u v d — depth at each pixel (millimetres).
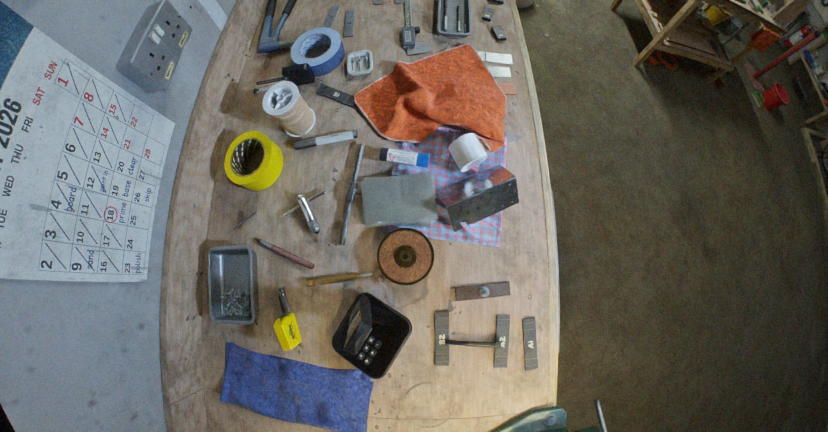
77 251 228
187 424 352
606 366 1232
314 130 563
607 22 1824
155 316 360
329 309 477
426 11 650
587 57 1714
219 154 548
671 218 1437
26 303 147
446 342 453
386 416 429
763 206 1463
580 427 1148
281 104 483
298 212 520
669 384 1183
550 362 455
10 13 103
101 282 264
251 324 464
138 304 327
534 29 1762
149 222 366
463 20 639
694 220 1434
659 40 1421
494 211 517
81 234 236
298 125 526
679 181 1498
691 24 1510
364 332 317
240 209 520
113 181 294
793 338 1180
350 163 545
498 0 654
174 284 401
